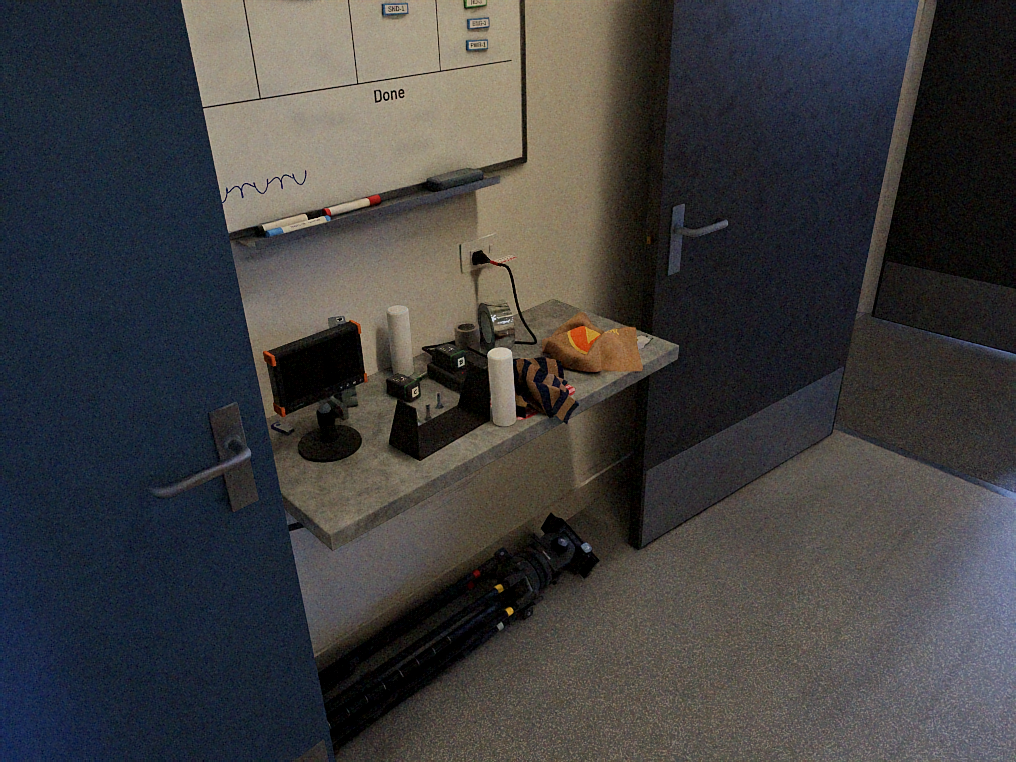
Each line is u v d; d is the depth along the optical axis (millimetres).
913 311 3738
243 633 1333
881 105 2368
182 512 1175
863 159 2417
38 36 857
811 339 2630
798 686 2004
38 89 873
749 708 1951
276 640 1390
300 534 1850
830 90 2184
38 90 874
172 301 1058
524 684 2032
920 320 3731
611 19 1991
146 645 1209
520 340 1962
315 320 1681
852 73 2218
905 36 2311
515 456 2317
